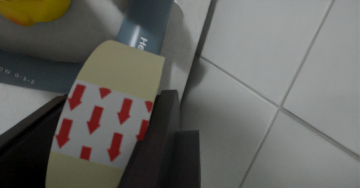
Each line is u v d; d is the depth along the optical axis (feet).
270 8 0.785
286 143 0.659
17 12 0.610
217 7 1.141
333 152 0.533
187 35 1.007
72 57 0.835
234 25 0.980
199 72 1.250
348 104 0.514
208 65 1.161
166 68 1.038
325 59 0.577
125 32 0.722
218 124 1.011
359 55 0.504
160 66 0.166
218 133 1.003
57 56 0.811
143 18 0.703
